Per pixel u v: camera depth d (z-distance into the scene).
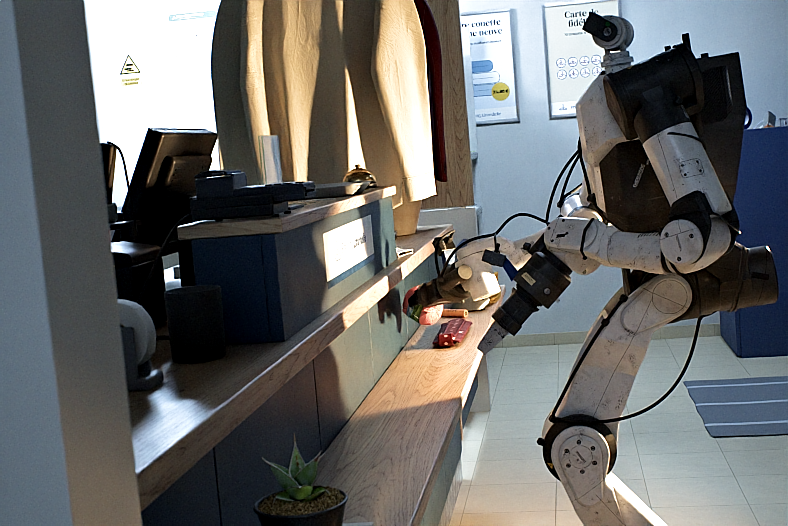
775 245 5.584
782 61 6.117
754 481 3.716
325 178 2.983
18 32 0.631
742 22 6.125
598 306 6.415
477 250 2.483
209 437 1.211
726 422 4.453
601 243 1.994
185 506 1.210
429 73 3.816
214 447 1.319
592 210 2.393
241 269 1.666
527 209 6.413
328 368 1.948
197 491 1.250
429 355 2.659
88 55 0.723
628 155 2.050
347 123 2.925
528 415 4.861
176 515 1.181
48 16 0.670
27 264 0.643
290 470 1.301
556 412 2.226
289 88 2.954
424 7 3.757
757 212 5.579
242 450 1.425
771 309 5.622
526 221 6.422
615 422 2.178
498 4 6.309
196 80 6.615
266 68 2.983
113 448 0.721
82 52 0.715
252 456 1.466
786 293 5.602
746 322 5.647
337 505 1.254
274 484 1.561
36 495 0.658
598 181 2.120
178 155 2.302
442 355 2.645
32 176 0.636
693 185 1.857
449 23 4.802
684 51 1.895
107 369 0.720
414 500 1.570
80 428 0.676
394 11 2.892
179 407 1.272
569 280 2.064
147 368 1.428
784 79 6.126
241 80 2.942
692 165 1.862
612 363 2.159
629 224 2.096
